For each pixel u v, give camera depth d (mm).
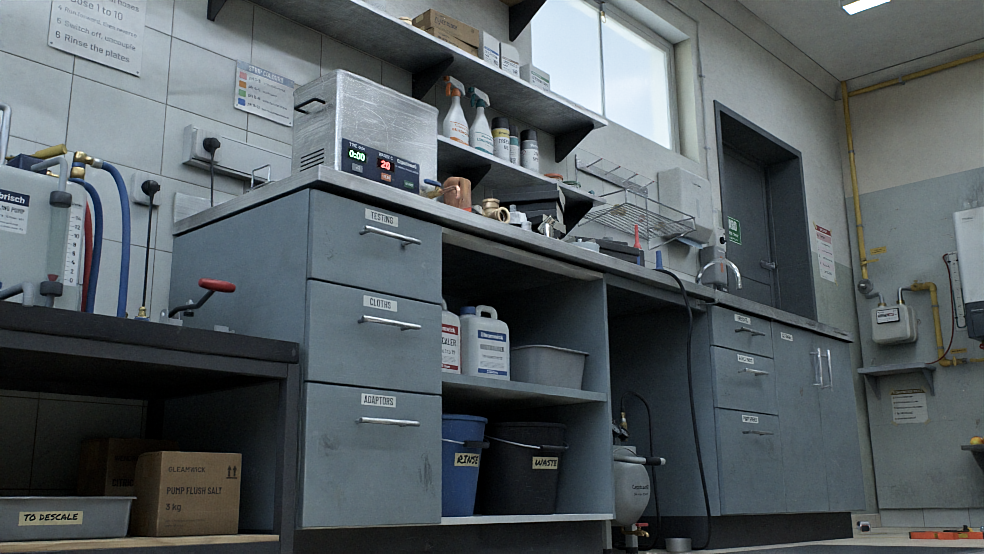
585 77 4267
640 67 4656
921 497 5469
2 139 1990
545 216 2713
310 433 1926
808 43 5675
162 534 1763
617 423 3029
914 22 5441
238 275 2190
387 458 2068
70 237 1750
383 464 2057
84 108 2320
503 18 3684
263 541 1806
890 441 5640
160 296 2385
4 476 2038
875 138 6060
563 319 2922
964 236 5261
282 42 2825
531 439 2601
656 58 4794
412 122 2383
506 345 2574
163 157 2459
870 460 5687
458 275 2892
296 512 1892
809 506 3587
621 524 2891
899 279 5768
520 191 2788
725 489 3138
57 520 1647
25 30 2243
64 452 2142
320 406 1957
